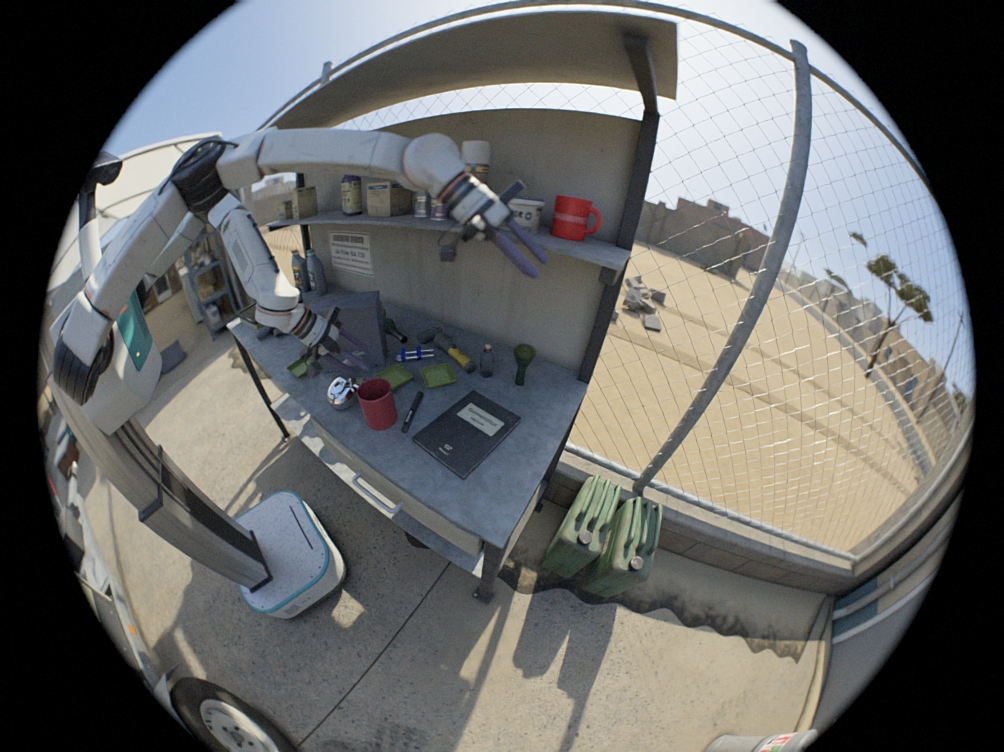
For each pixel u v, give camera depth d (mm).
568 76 363
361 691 582
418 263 939
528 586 1077
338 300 684
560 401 768
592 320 761
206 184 175
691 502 1062
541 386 809
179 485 425
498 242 392
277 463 1344
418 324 1015
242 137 179
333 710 464
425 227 572
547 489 1378
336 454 691
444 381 774
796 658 456
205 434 1331
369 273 1091
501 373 836
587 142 492
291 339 877
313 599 771
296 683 498
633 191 491
